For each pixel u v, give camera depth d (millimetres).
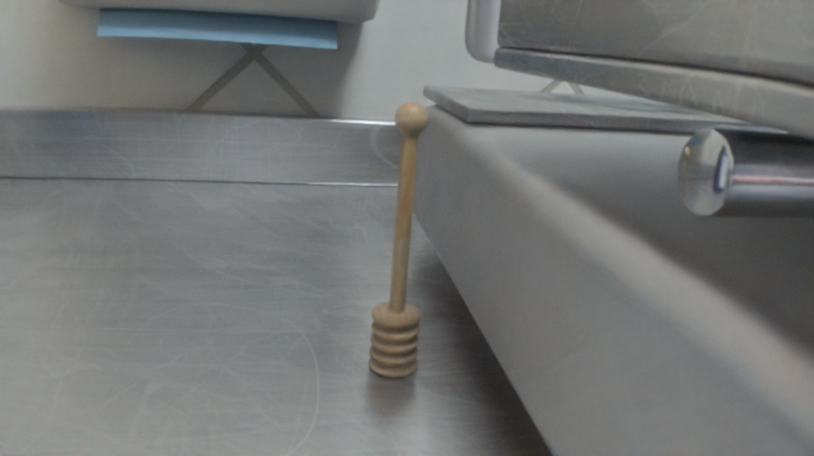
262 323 271
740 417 88
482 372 245
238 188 488
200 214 415
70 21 454
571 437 147
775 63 89
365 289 315
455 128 286
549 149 229
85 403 201
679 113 333
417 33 513
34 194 428
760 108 93
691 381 101
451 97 323
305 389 224
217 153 494
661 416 110
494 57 228
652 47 124
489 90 390
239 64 492
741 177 107
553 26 174
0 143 454
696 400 100
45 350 230
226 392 218
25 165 464
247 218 415
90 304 273
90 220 385
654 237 131
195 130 485
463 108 291
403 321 229
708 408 96
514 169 202
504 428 210
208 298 291
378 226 420
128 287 295
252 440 194
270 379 228
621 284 127
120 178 484
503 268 199
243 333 261
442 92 348
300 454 189
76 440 181
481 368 248
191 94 491
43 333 242
